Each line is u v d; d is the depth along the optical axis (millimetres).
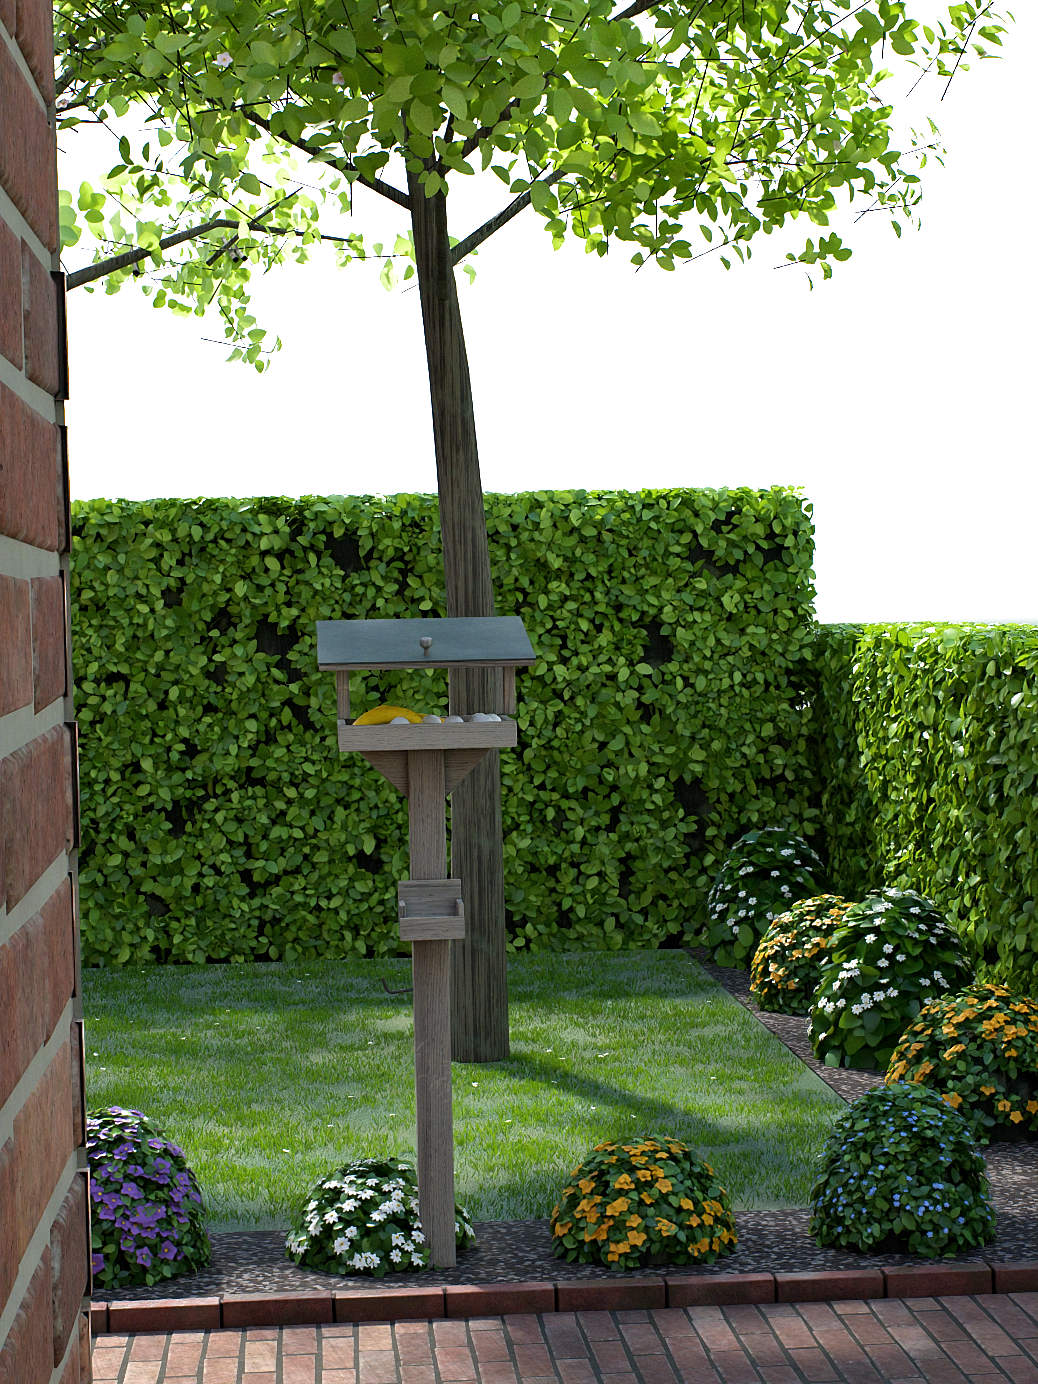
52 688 1091
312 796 9769
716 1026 8082
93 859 9745
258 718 9765
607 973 9283
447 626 5289
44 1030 1019
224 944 9790
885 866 8913
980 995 6423
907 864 8703
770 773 9985
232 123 6244
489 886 7532
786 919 8395
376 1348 4781
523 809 9871
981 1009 6354
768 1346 4736
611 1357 4692
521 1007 8497
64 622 1154
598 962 9483
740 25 8069
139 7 6974
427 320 7399
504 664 5019
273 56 6264
